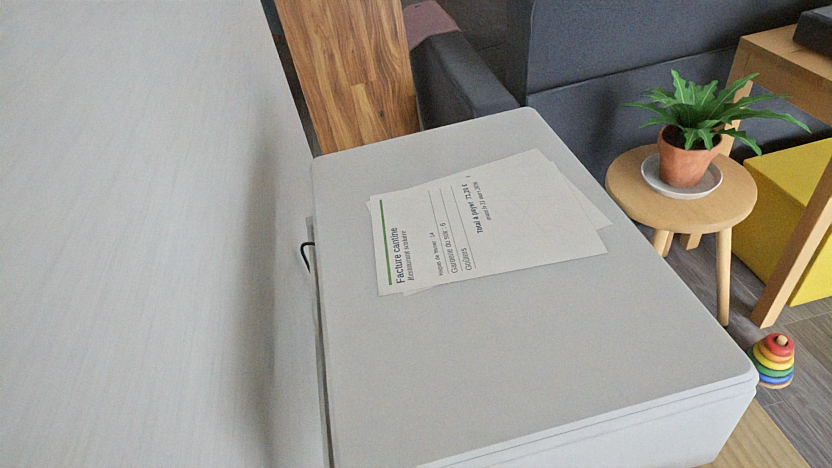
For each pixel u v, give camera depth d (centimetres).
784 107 140.6
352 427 35.4
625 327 38.2
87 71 32.5
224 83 68.4
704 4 116.8
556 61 119.4
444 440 33.8
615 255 43.7
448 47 155.4
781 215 130.6
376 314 42.8
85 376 24.9
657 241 114.5
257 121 84.8
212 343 41.8
